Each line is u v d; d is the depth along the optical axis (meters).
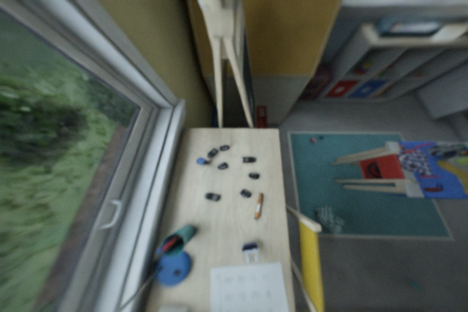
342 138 1.337
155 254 0.403
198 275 0.382
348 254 0.973
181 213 0.446
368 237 1.010
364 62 1.219
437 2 0.834
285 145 1.322
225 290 0.368
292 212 0.550
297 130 1.387
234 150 0.532
